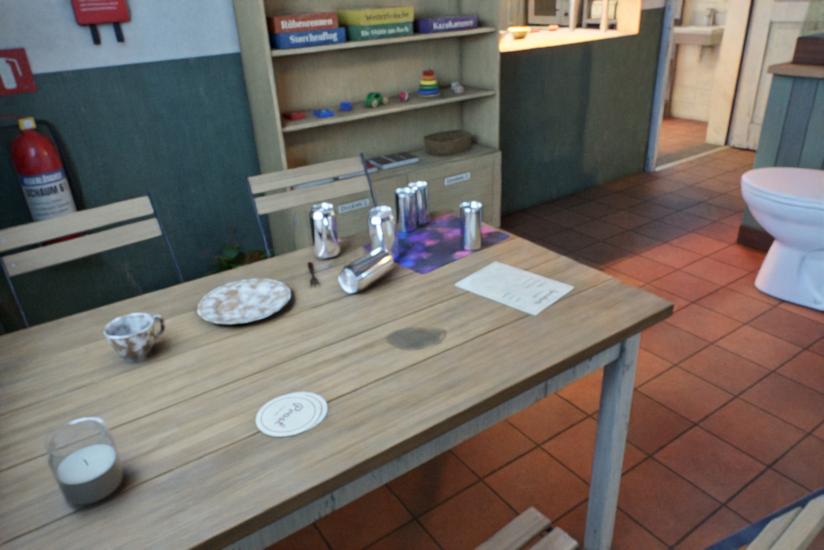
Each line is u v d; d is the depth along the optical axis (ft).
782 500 5.502
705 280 9.403
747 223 10.343
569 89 12.198
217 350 3.699
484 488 5.801
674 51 18.911
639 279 9.538
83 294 8.234
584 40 11.965
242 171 8.911
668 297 8.976
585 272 4.417
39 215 7.198
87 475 2.583
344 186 6.533
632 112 13.589
